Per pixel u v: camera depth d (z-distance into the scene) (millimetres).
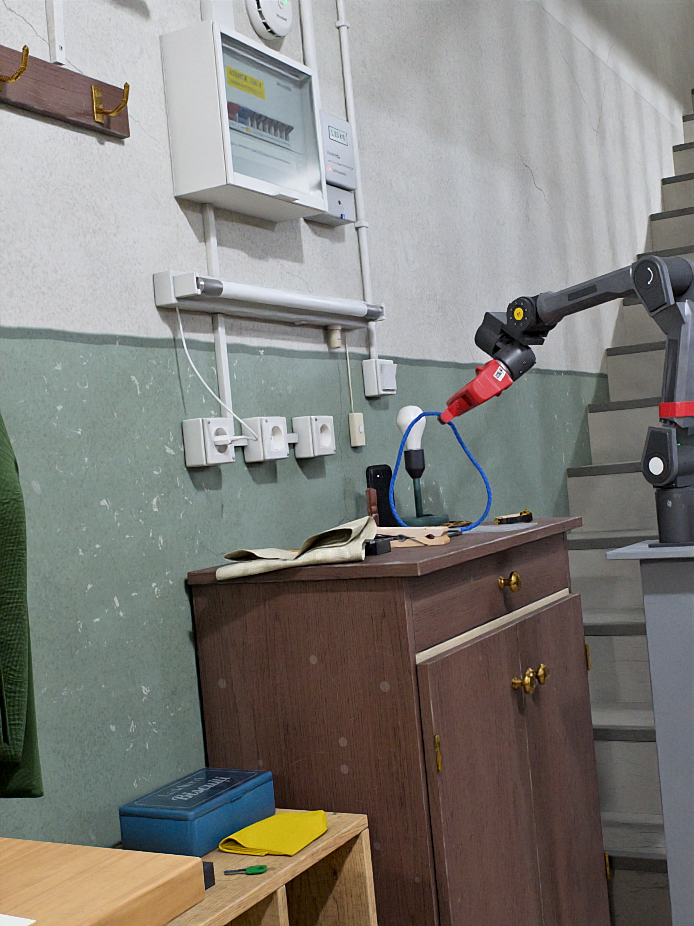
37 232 1531
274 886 1355
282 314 1988
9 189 1492
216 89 1755
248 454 1906
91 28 1661
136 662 1635
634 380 3771
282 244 2075
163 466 1725
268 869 1381
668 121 4934
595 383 3683
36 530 1486
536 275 3270
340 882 1567
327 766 1647
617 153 4154
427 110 2692
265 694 1691
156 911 693
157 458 1714
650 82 4697
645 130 4556
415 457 2227
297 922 1602
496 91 3109
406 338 2493
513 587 1859
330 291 2216
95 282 1625
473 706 1699
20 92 1498
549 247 3392
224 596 1717
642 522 3257
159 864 729
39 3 1569
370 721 1611
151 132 1765
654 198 4593
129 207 1704
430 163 2682
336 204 2163
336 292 2236
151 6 1790
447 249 2728
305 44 2180
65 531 1532
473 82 2965
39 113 1544
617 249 4046
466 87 2920
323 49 2271
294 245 2112
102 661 1574
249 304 1900
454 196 2792
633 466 3259
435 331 2629
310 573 1634
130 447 1662
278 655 1678
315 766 1657
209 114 1763
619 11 4349
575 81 3767
